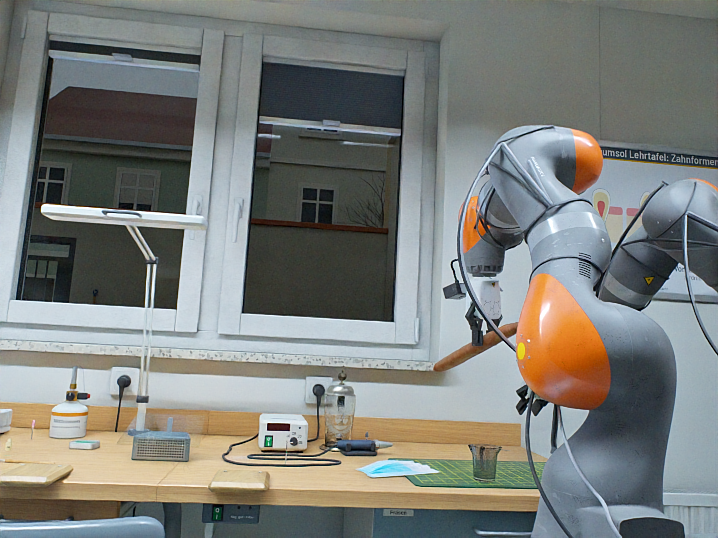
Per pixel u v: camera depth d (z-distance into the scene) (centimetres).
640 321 86.7
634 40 208.2
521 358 89.4
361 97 208.4
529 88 201.1
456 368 185.1
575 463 83.8
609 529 77.1
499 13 203.8
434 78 211.8
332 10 197.6
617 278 130.3
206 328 191.0
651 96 205.8
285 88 206.1
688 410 191.5
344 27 207.7
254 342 192.0
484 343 147.4
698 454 189.9
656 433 84.2
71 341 185.9
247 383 177.4
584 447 86.9
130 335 188.1
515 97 200.1
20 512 109.9
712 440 191.0
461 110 197.3
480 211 135.4
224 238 195.6
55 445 143.5
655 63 207.8
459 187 193.4
